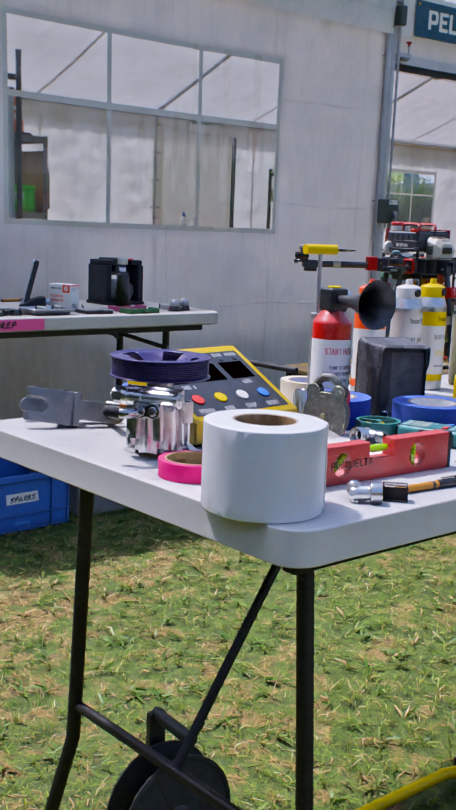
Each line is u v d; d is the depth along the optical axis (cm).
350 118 546.2
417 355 195.2
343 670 271.0
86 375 462.8
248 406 172.3
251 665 268.8
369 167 561.4
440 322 229.9
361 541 128.5
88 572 181.6
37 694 250.9
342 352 195.4
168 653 276.7
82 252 452.0
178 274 487.7
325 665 273.5
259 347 528.5
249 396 175.1
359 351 204.6
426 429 173.3
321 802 210.0
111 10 444.5
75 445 162.0
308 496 125.8
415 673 271.4
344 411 170.8
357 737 236.6
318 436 125.7
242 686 259.2
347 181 551.8
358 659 278.2
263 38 500.7
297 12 507.2
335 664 274.4
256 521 124.1
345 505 134.0
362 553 128.9
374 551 130.5
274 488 123.5
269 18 501.6
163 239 479.3
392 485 136.3
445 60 587.5
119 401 154.3
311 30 519.1
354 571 348.1
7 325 347.7
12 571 330.7
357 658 278.8
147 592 320.5
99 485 150.7
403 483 137.5
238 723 240.4
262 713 245.7
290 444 123.1
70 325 363.6
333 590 329.2
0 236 426.0
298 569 130.4
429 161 1513.1
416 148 1490.0
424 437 153.8
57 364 452.2
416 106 1360.0
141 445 154.5
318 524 125.0
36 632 287.2
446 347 428.5
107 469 148.9
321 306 197.1
